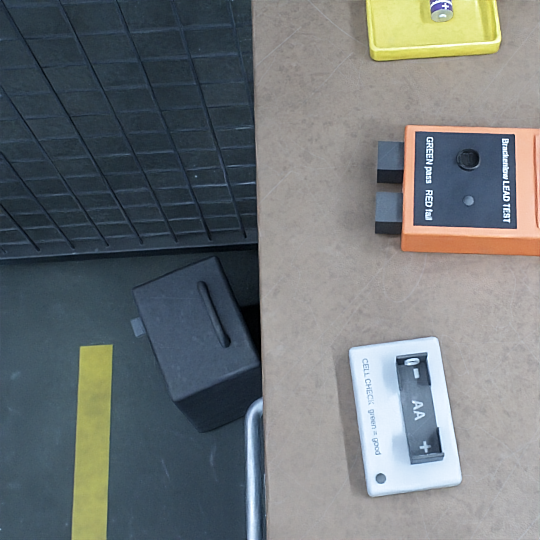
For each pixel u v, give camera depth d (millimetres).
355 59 642
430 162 579
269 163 615
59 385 1486
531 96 629
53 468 1440
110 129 1648
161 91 1673
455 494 538
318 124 625
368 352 556
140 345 1507
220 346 1260
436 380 549
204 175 1612
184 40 957
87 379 1488
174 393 1239
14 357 1504
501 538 528
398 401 545
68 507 1419
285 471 544
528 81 633
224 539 1398
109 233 1577
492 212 566
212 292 1288
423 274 585
